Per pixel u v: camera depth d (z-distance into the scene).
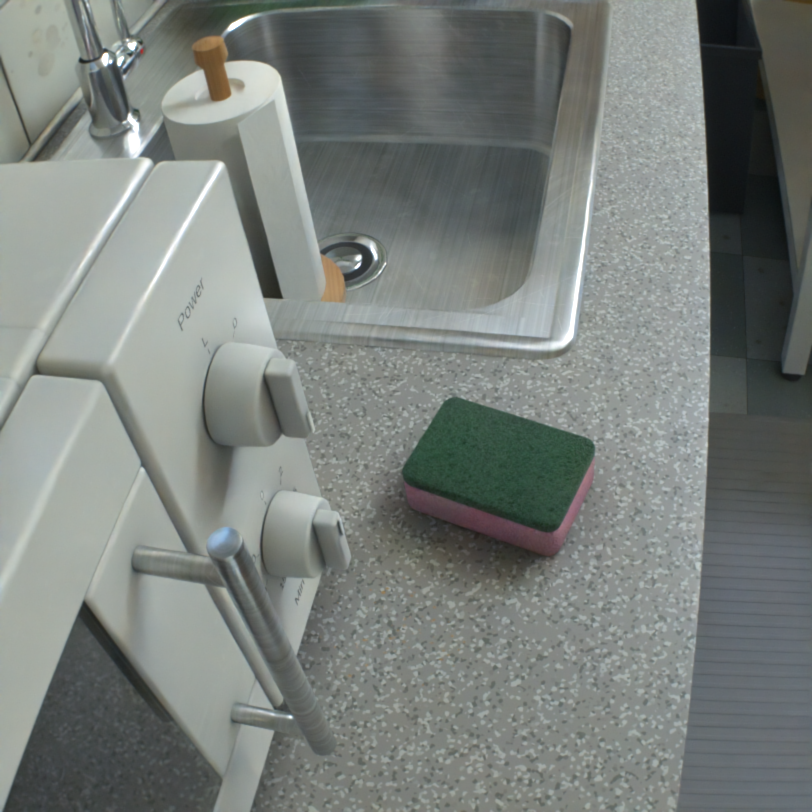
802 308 1.629
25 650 0.262
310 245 0.884
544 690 0.495
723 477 1.644
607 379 0.626
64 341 0.311
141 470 0.329
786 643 1.425
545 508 0.531
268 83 0.772
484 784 0.465
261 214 0.808
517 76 1.029
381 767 0.478
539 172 1.053
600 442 0.595
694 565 0.531
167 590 0.353
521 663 0.507
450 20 0.997
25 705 0.262
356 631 0.532
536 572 0.542
